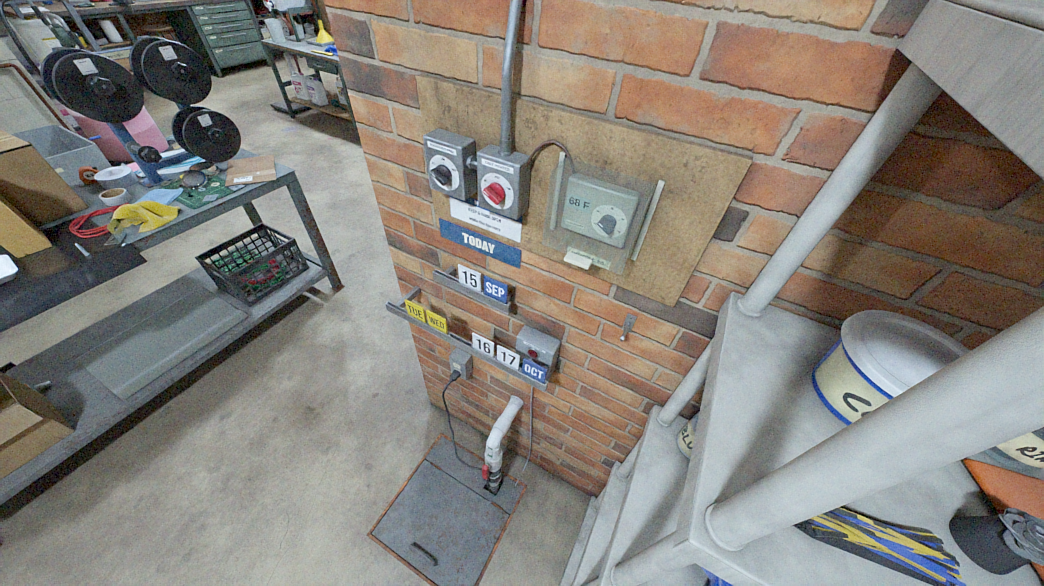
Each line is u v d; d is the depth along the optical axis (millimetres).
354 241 2813
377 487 1613
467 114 695
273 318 2239
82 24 3022
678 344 817
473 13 591
